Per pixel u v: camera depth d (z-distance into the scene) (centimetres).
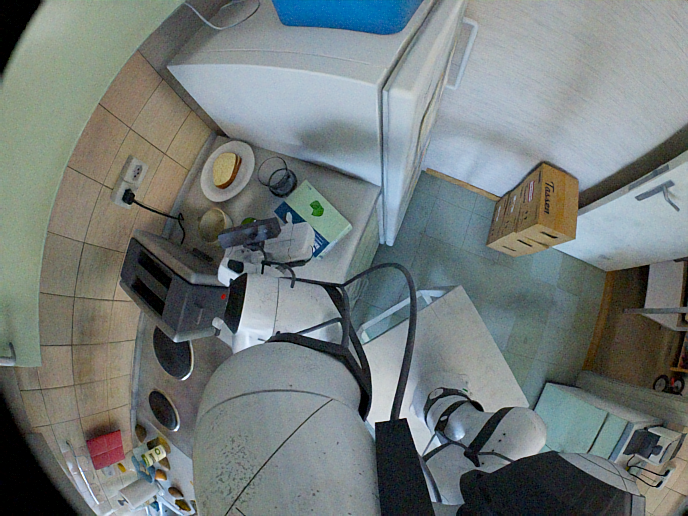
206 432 7.5
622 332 135.0
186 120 55.8
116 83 28.0
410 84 31.0
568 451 72.5
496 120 93.9
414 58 32.2
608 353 132.5
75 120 10.9
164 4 13.9
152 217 55.8
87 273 34.4
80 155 25.9
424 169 161.7
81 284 32.3
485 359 63.0
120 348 47.2
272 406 9.4
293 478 5.9
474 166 134.4
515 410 31.1
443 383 56.1
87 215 32.4
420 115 42.7
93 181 32.1
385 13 28.6
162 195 57.5
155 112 43.9
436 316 66.0
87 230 33.2
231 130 63.3
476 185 153.1
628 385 82.5
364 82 31.0
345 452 8.1
